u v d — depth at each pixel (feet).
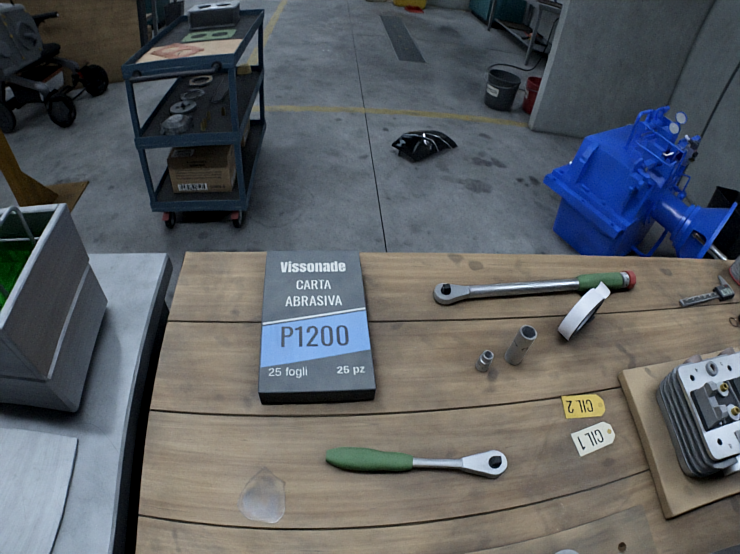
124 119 8.831
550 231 7.422
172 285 5.620
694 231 5.738
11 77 7.412
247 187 6.480
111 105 9.389
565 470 1.536
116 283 1.922
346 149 8.472
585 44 8.446
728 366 1.632
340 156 8.267
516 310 2.112
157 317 1.929
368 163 8.195
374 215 7.122
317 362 1.676
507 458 1.567
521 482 1.496
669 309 2.251
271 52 12.348
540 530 1.354
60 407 1.330
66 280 1.371
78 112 9.135
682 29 7.914
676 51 8.391
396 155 8.516
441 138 8.628
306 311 1.842
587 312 1.818
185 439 1.461
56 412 1.391
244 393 1.641
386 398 1.709
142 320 1.801
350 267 2.050
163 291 2.028
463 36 16.096
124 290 1.900
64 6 8.391
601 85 9.290
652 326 2.135
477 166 8.613
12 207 1.091
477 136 9.562
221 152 5.954
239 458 1.451
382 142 8.820
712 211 5.302
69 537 1.079
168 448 1.420
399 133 9.182
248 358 1.755
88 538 1.092
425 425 1.642
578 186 6.249
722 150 7.887
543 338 2.006
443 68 12.654
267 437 1.528
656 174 5.462
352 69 11.690
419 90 11.066
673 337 2.092
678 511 1.327
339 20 15.844
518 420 1.690
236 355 1.757
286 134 8.678
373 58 12.579
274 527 1.289
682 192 6.075
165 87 10.166
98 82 9.564
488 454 1.521
